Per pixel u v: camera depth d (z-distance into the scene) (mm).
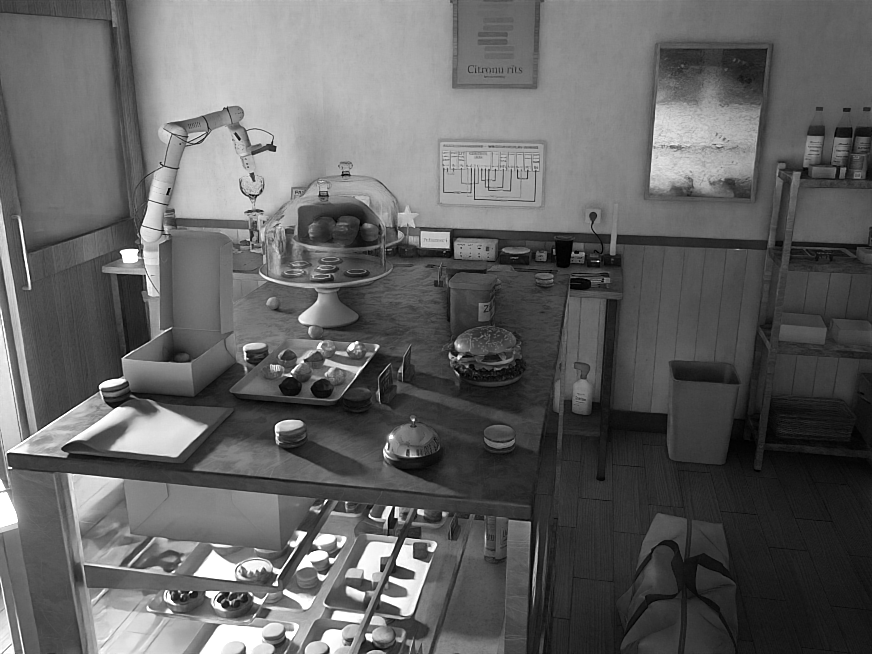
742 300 3997
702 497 3652
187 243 1510
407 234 4113
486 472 1127
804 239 3861
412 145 4079
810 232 3847
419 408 1333
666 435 4254
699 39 3691
